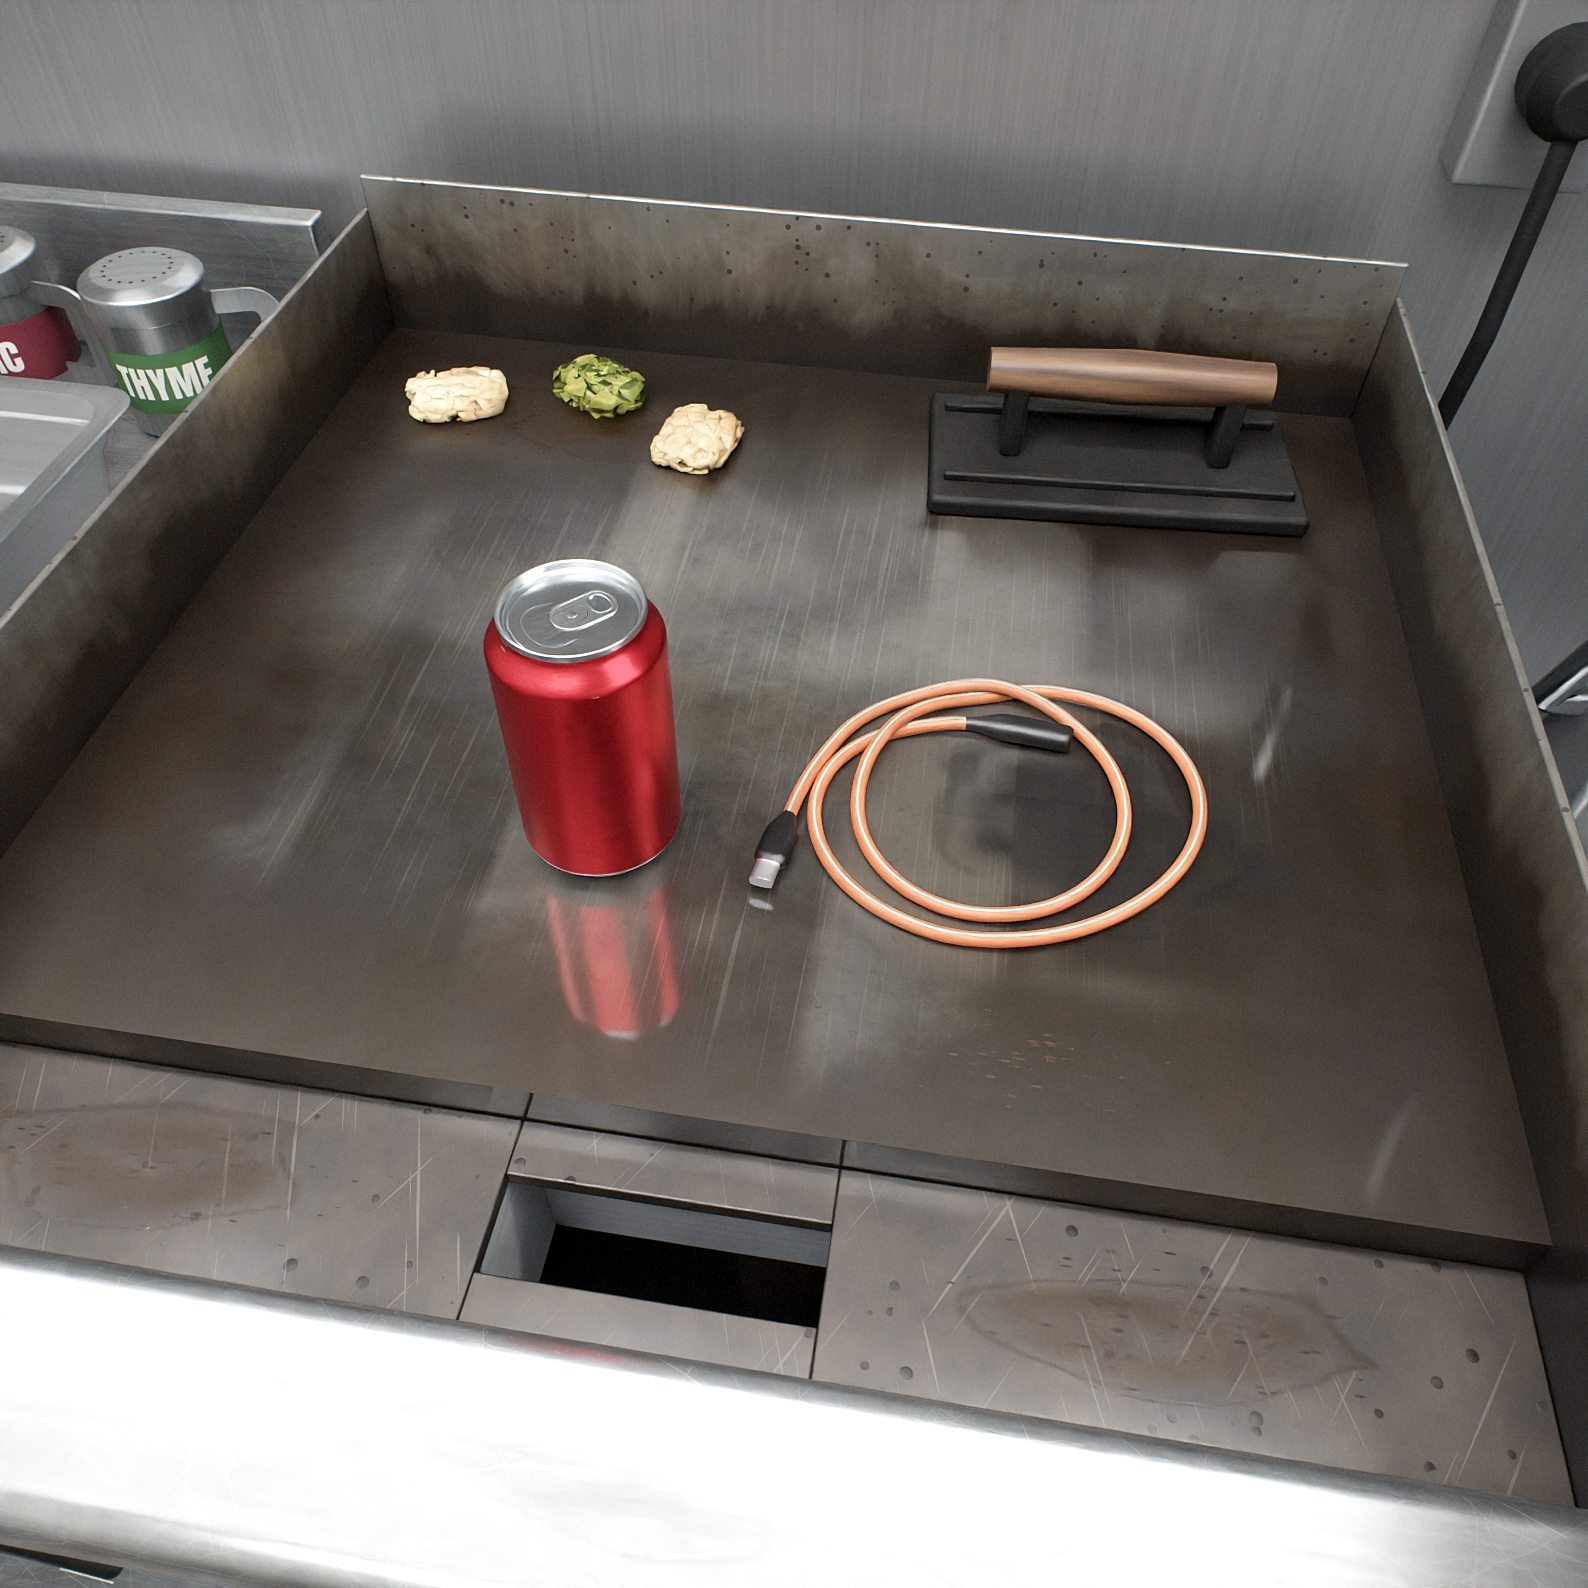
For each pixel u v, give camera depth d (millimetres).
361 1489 369
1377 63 685
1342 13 671
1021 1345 425
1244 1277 441
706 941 505
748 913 514
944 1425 384
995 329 760
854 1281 438
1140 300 734
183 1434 378
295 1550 359
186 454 618
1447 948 509
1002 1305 433
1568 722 701
